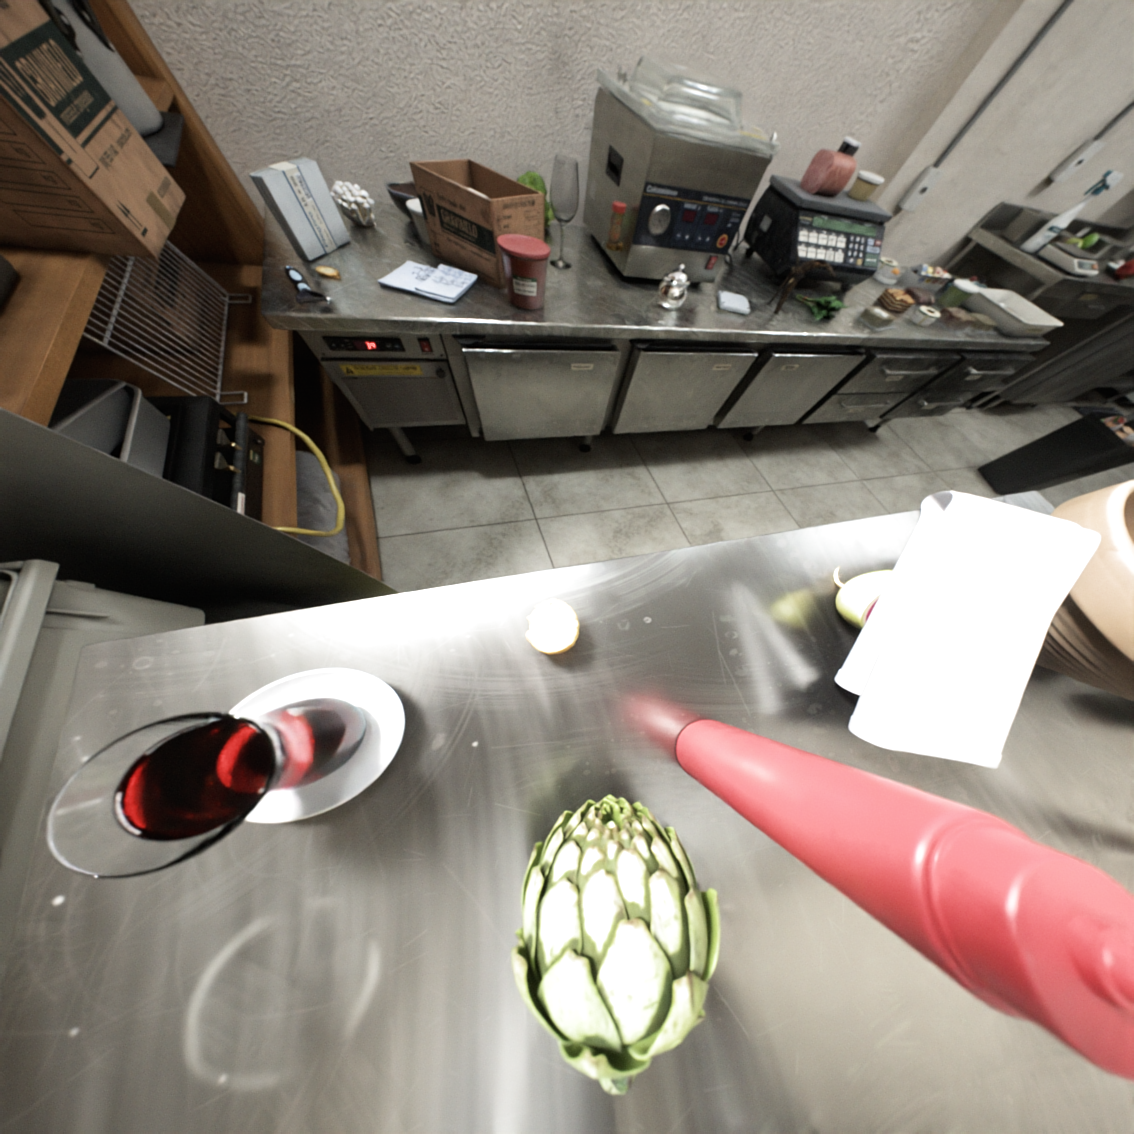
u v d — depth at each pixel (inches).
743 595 11.42
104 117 16.92
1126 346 74.45
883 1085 6.62
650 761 8.57
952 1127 6.52
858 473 73.76
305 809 6.59
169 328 29.65
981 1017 7.36
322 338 32.18
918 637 7.81
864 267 46.74
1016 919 2.72
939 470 79.77
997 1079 6.94
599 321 34.94
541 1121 5.73
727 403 52.10
